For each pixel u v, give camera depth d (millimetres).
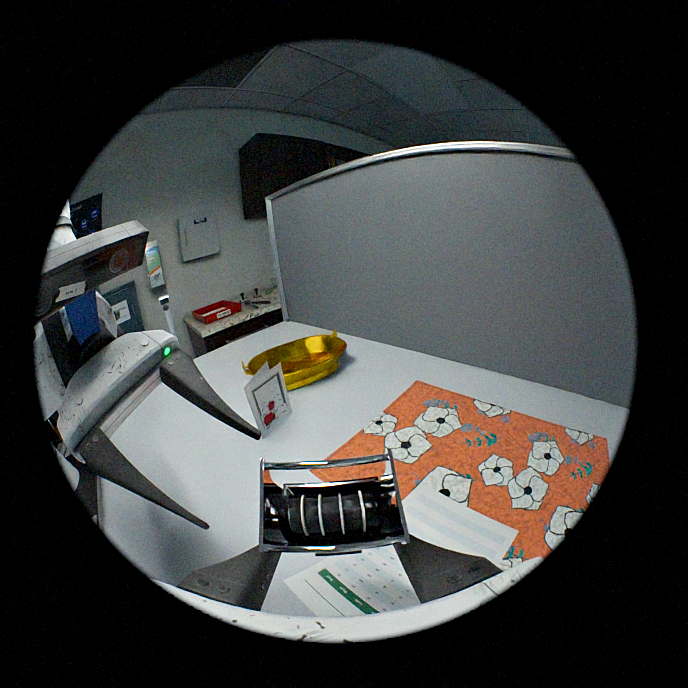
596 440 234
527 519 193
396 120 1807
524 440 350
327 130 1903
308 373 667
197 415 584
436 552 58
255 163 1316
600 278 271
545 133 981
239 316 1279
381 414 532
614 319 259
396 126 1982
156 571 145
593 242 255
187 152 1103
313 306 1085
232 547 243
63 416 56
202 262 1520
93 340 95
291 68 765
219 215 1505
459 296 618
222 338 1230
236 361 883
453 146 412
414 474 365
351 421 530
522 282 466
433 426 466
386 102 1389
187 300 1504
